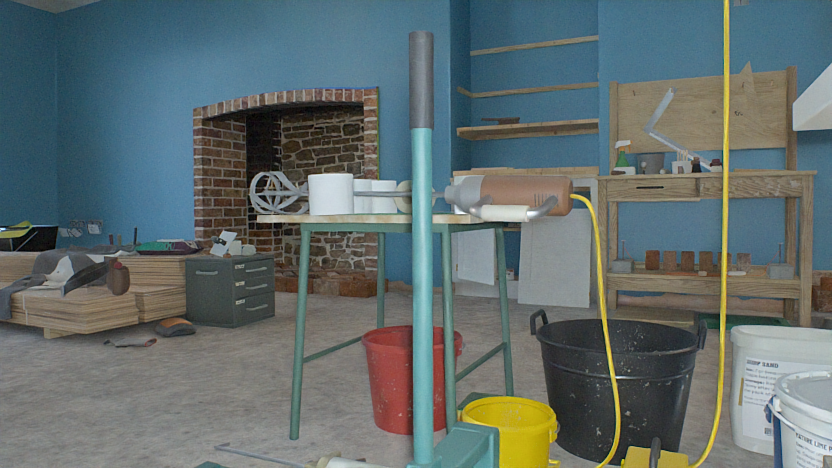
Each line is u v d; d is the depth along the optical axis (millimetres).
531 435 1111
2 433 1513
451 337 1313
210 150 5024
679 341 1508
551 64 4033
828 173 3008
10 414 1659
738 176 2698
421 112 760
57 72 5835
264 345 2555
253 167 5398
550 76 4039
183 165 5068
